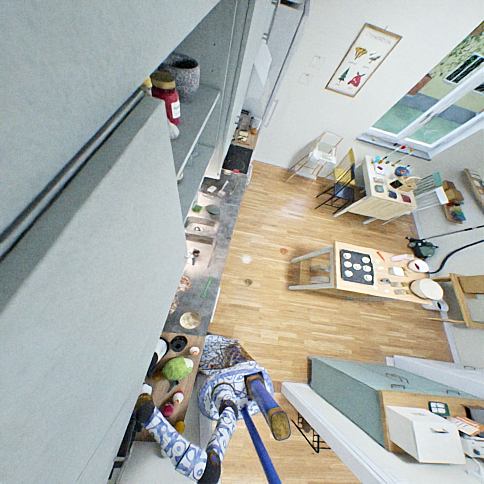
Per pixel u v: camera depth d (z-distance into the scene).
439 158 2.719
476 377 1.675
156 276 0.316
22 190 0.084
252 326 2.103
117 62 0.115
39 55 0.075
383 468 0.997
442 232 2.981
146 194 0.172
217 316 2.074
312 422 1.403
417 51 1.702
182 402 1.021
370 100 2.136
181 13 0.169
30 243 0.086
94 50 0.097
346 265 1.619
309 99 2.221
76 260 0.106
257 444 0.779
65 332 0.117
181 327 1.173
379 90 2.031
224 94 0.644
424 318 2.601
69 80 0.090
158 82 0.401
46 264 0.087
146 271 0.249
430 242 2.975
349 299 2.492
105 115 0.119
